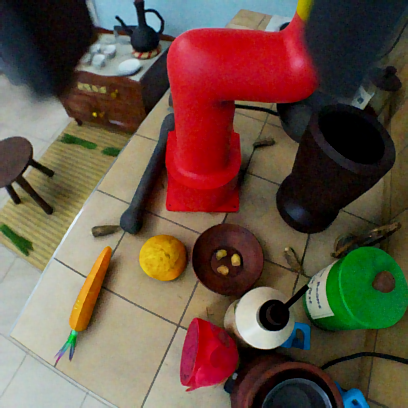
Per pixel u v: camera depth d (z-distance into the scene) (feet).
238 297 1.286
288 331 0.836
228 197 1.467
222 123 1.000
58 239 3.841
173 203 1.493
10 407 2.785
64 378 2.968
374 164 0.902
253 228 1.457
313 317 1.166
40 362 3.034
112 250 1.381
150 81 3.650
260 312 0.780
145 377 1.101
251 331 0.825
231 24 2.552
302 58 0.716
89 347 1.149
